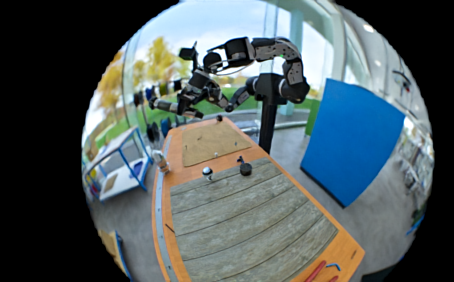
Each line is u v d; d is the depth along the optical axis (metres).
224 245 0.205
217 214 0.273
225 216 0.272
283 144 2.337
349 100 0.739
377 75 3.378
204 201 0.300
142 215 0.726
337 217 1.022
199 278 0.114
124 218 0.510
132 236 0.414
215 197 0.317
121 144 0.562
